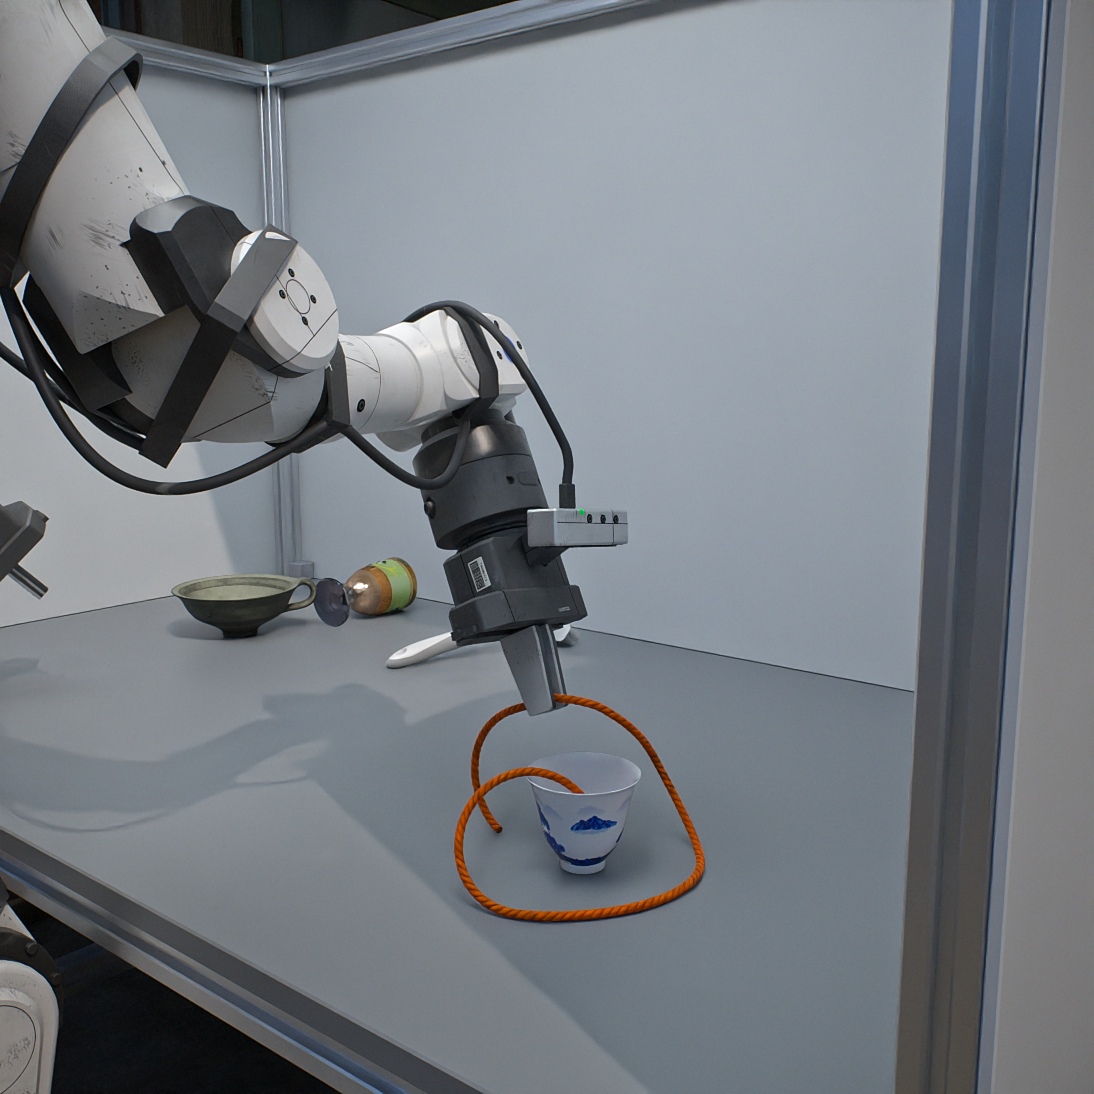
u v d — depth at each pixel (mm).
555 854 826
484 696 1206
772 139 1240
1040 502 365
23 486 1514
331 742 1064
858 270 1198
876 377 1201
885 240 1176
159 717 1137
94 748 1048
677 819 888
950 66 359
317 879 787
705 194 1301
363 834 861
